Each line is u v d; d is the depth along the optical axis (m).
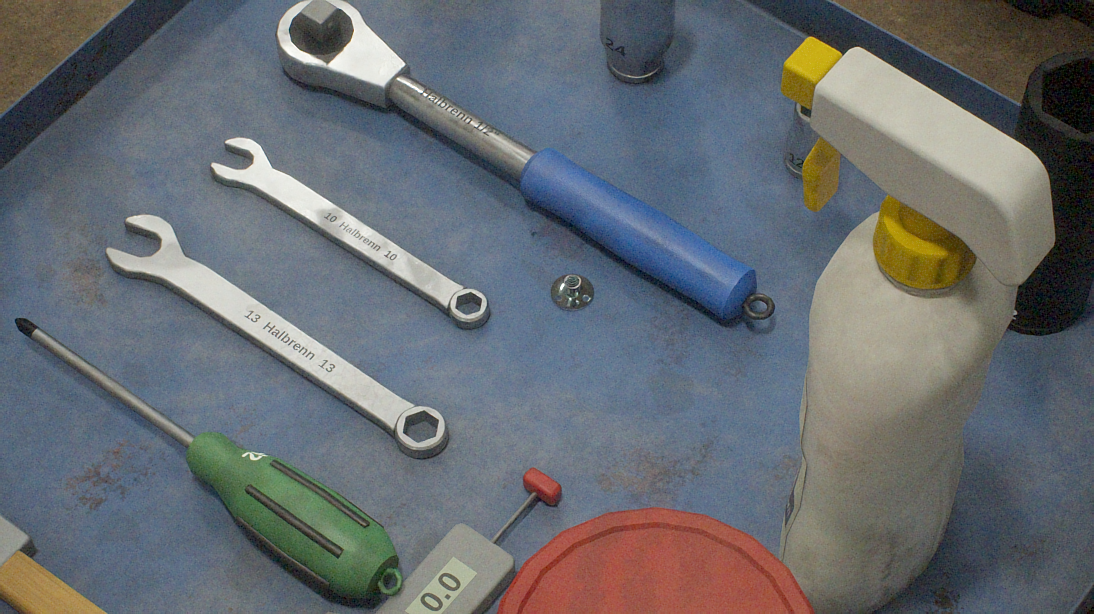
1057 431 1.015
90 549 0.985
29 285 1.059
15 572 0.966
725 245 1.069
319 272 1.062
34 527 0.991
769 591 0.842
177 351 1.039
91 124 1.109
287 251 1.068
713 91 1.118
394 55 1.105
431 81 1.122
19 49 2.209
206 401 1.025
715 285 1.031
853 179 1.089
